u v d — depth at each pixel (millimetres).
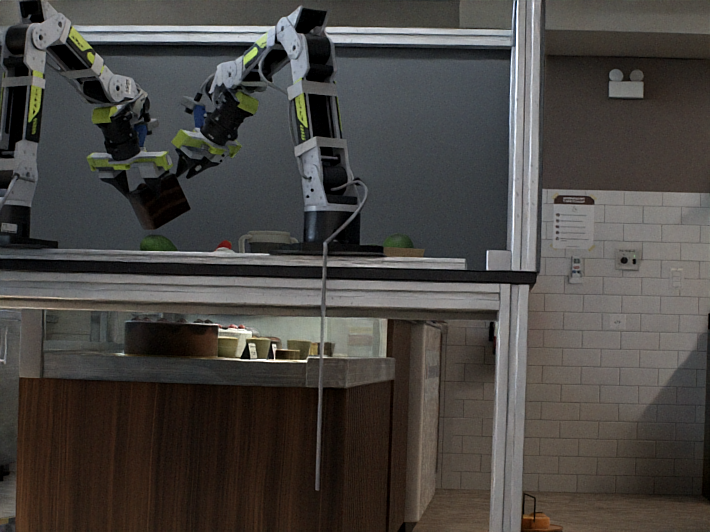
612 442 8666
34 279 2789
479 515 7314
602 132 8766
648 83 8758
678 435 8635
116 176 3240
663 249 8700
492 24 8152
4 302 3682
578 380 8703
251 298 2757
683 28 8060
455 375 8766
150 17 9039
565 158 8777
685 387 8646
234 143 3259
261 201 3705
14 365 8199
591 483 8664
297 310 3627
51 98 3759
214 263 2768
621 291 8708
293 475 3706
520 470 2705
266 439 3717
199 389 3738
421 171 3680
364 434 4305
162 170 3189
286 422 3715
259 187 3708
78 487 3752
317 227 2794
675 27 8064
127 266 2767
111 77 3108
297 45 2907
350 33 3676
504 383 2716
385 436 5025
